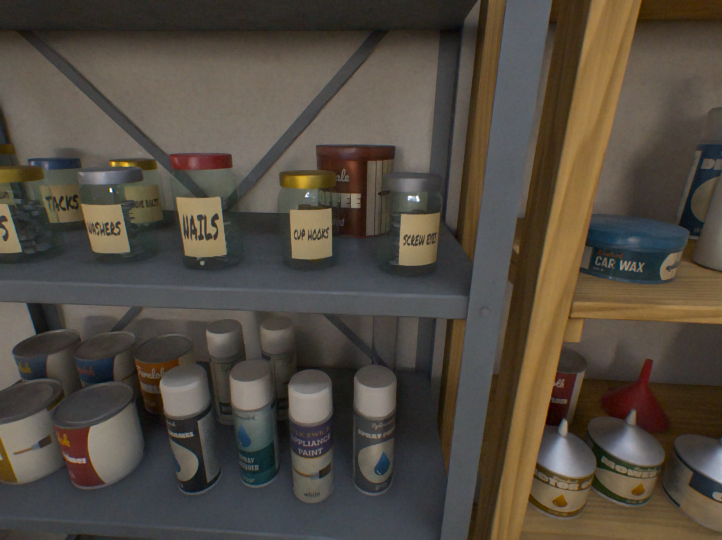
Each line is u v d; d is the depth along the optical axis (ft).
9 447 1.924
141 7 1.843
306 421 1.740
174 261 1.609
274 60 2.341
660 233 1.387
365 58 2.303
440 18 1.957
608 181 2.449
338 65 2.326
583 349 2.871
